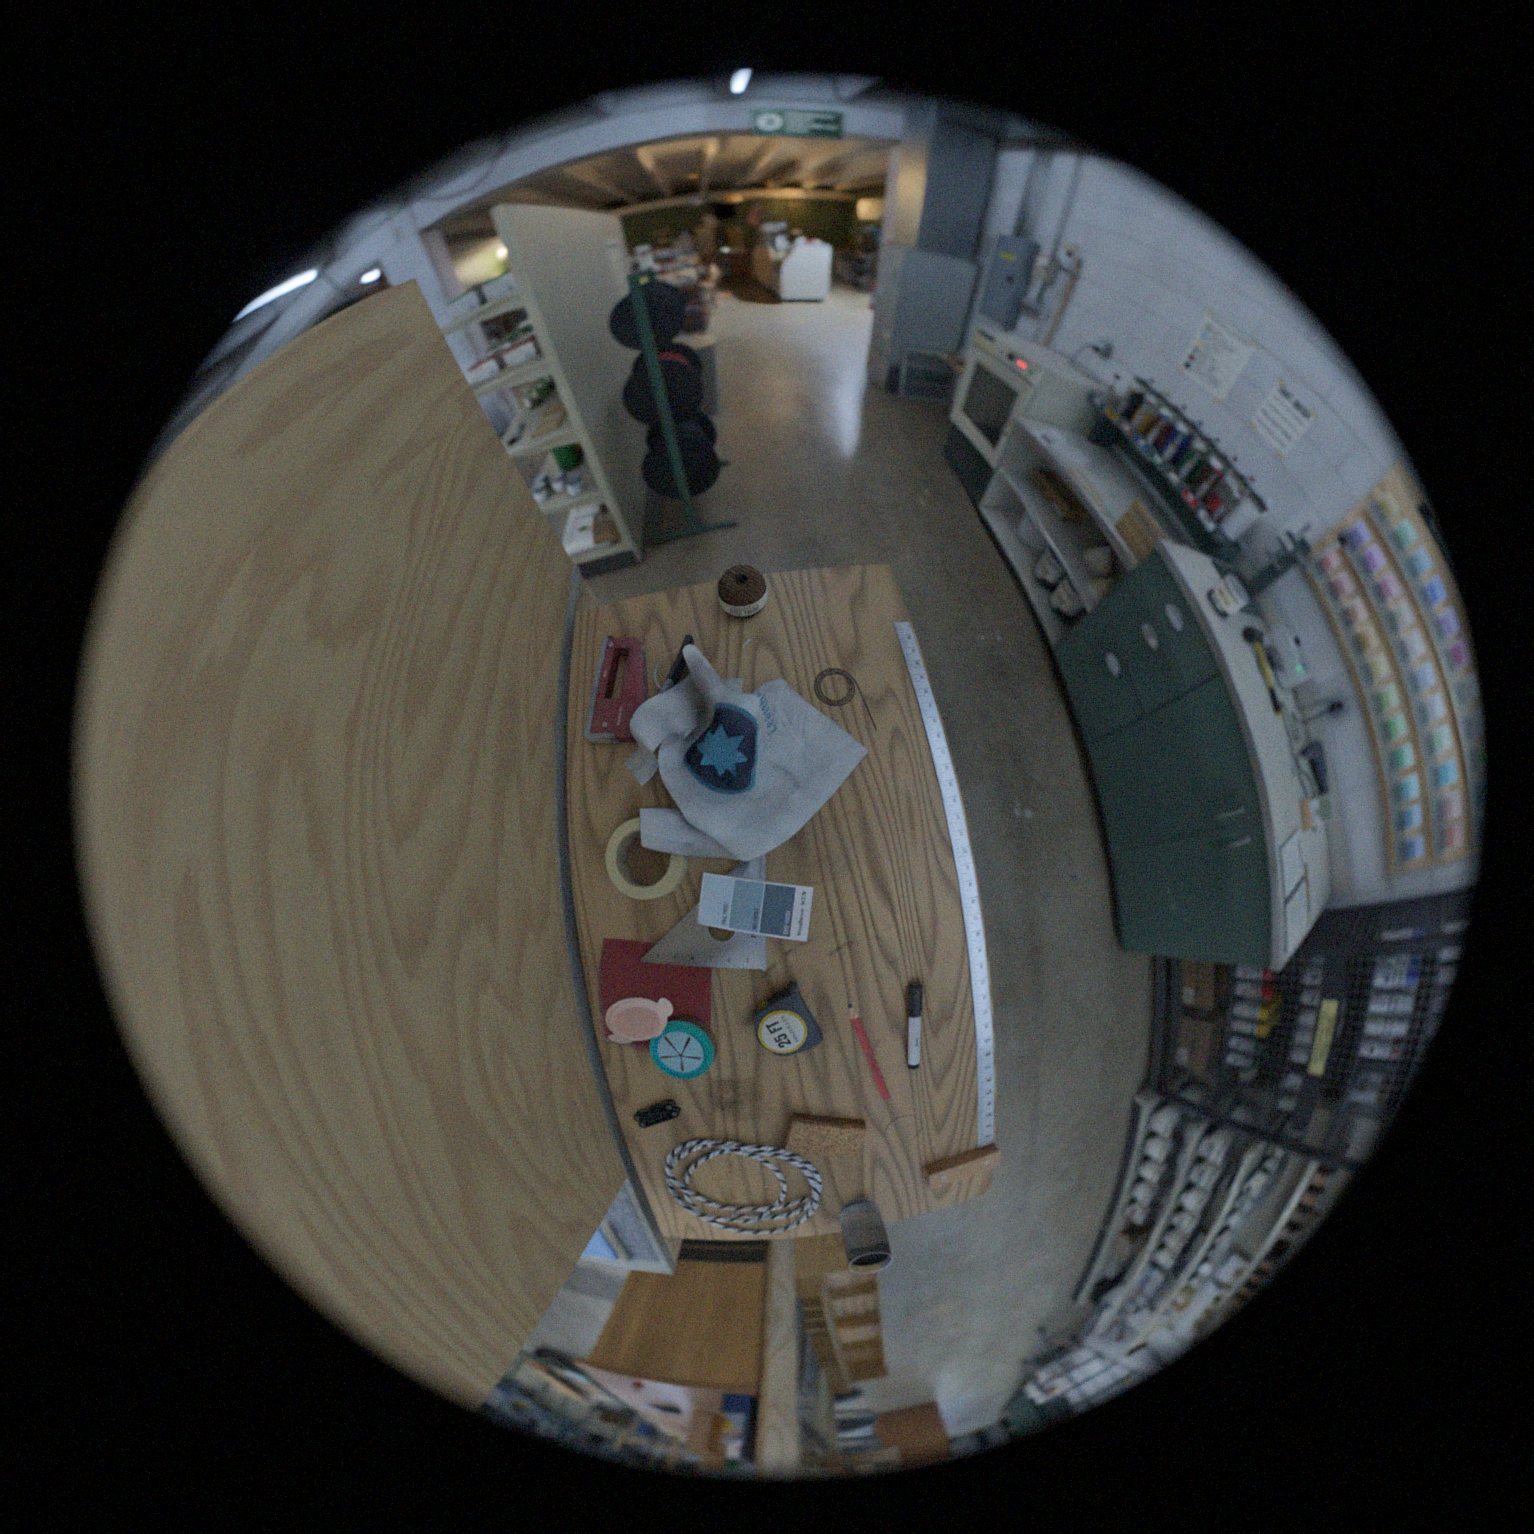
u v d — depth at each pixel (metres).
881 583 0.654
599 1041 0.478
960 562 1.756
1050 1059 1.174
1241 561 0.704
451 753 0.342
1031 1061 1.180
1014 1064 1.184
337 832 0.182
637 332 0.779
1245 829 0.628
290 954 0.110
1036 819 1.434
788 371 2.417
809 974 0.504
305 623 0.144
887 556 1.759
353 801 0.203
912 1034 0.463
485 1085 0.256
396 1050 0.174
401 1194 0.089
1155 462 0.769
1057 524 1.360
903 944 0.511
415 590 0.275
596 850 0.550
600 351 0.986
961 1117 0.434
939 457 2.015
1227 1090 0.590
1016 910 1.349
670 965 0.508
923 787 0.564
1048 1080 1.146
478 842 0.371
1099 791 1.352
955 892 0.526
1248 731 0.591
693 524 1.758
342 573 0.173
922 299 1.360
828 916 0.523
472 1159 0.184
